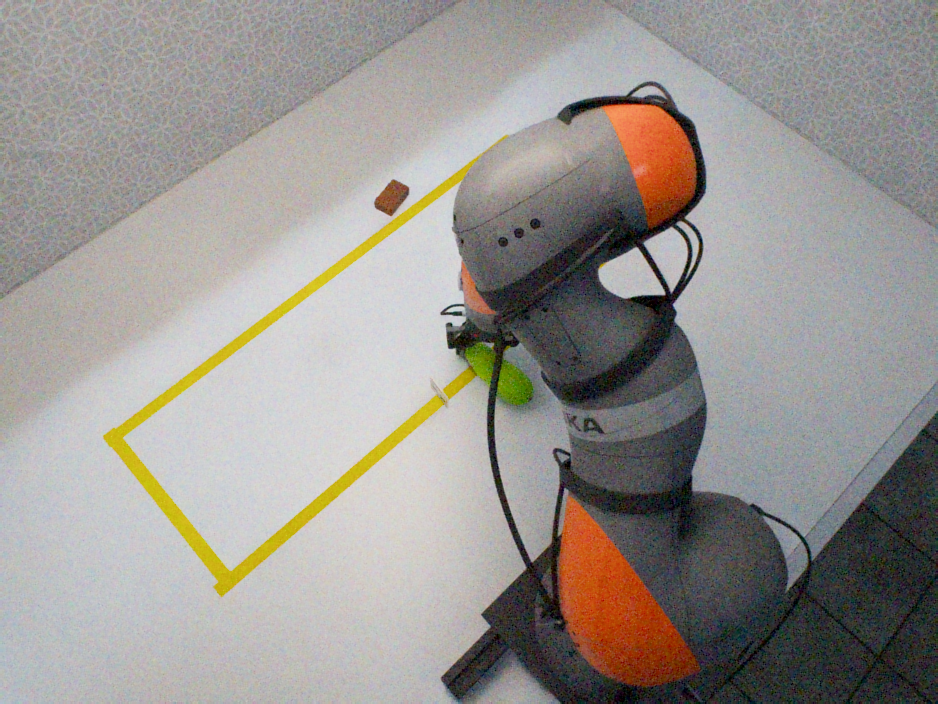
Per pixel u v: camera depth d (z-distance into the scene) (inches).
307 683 43.60
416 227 57.72
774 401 51.67
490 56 65.74
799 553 47.27
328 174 59.88
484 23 67.52
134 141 53.58
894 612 72.74
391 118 62.51
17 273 54.16
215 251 56.58
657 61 65.68
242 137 60.87
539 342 25.64
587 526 27.94
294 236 57.24
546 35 66.94
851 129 58.30
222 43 53.23
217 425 50.50
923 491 78.04
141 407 51.01
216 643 44.50
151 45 49.34
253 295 54.94
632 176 23.65
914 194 57.79
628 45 66.49
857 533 76.06
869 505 77.34
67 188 52.26
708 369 52.69
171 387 51.67
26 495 48.28
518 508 48.23
